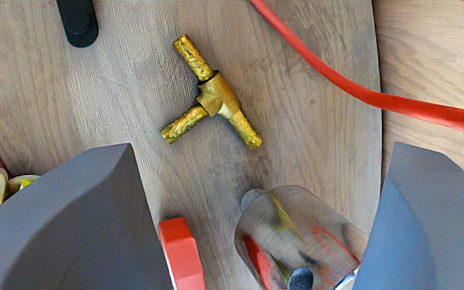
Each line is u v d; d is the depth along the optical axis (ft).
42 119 0.518
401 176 0.166
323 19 0.648
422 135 0.713
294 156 0.731
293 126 0.705
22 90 0.487
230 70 0.616
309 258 0.410
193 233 0.703
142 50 0.547
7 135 0.498
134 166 0.275
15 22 0.441
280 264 0.442
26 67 0.477
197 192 0.674
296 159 0.735
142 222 0.271
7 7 0.424
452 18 0.501
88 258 0.172
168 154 0.626
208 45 0.585
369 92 0.411
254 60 0.626
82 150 0.563
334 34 0.668
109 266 0.193
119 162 0.224
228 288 0.796
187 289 0.576
